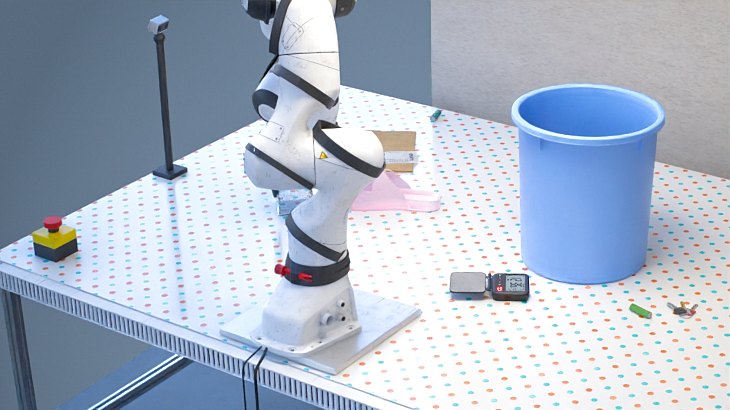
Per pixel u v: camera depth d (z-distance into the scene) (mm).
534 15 4057
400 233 3507
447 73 4270
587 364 3019
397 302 3196
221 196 3675
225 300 3232
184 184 3734
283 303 3025
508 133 4013
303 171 2929
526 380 2967
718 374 2989
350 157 2927
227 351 3058
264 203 3641
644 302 3236
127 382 4345
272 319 3026
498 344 3083
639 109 3347
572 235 3247
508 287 3250
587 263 3274
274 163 2909
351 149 2935
